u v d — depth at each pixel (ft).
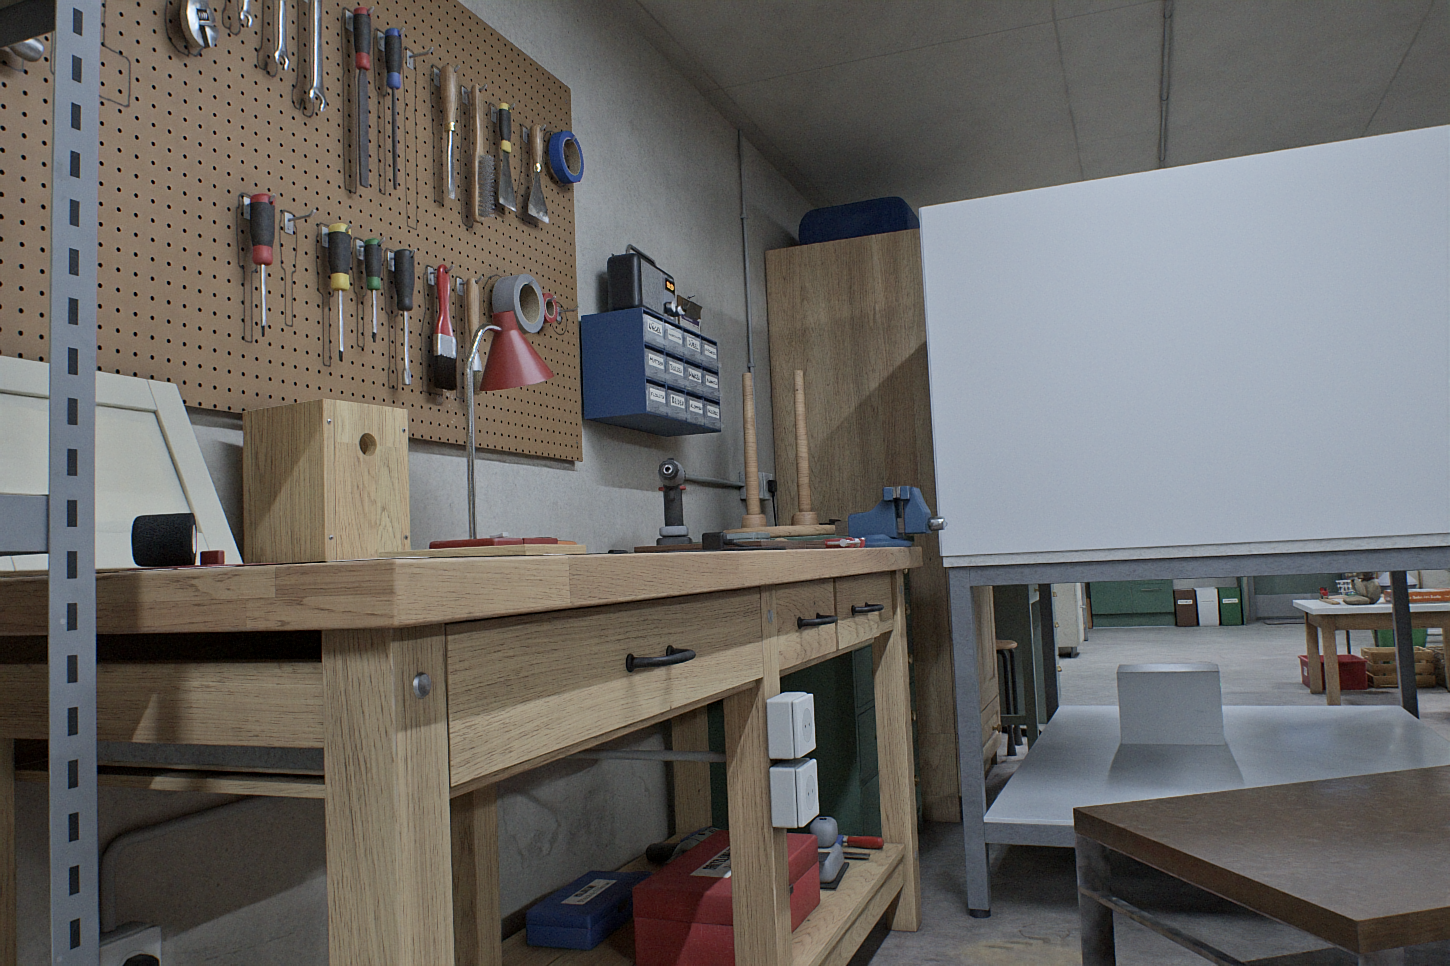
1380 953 3.858
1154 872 9.352
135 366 4.437
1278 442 7.775
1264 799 5.716
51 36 4.166
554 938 6.303
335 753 2.810
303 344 5.364
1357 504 7.562
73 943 2.546
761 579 5.047
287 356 5.256
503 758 3.203
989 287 8.621
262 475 4.805
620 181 9.118
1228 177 7.999
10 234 3.960
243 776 3.277
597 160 8.741
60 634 2.581
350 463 4.744
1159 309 8.132
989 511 8.522
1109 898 5.473
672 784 9.232
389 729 2.755
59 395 2.623
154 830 4.376
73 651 2.609
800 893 6.553
